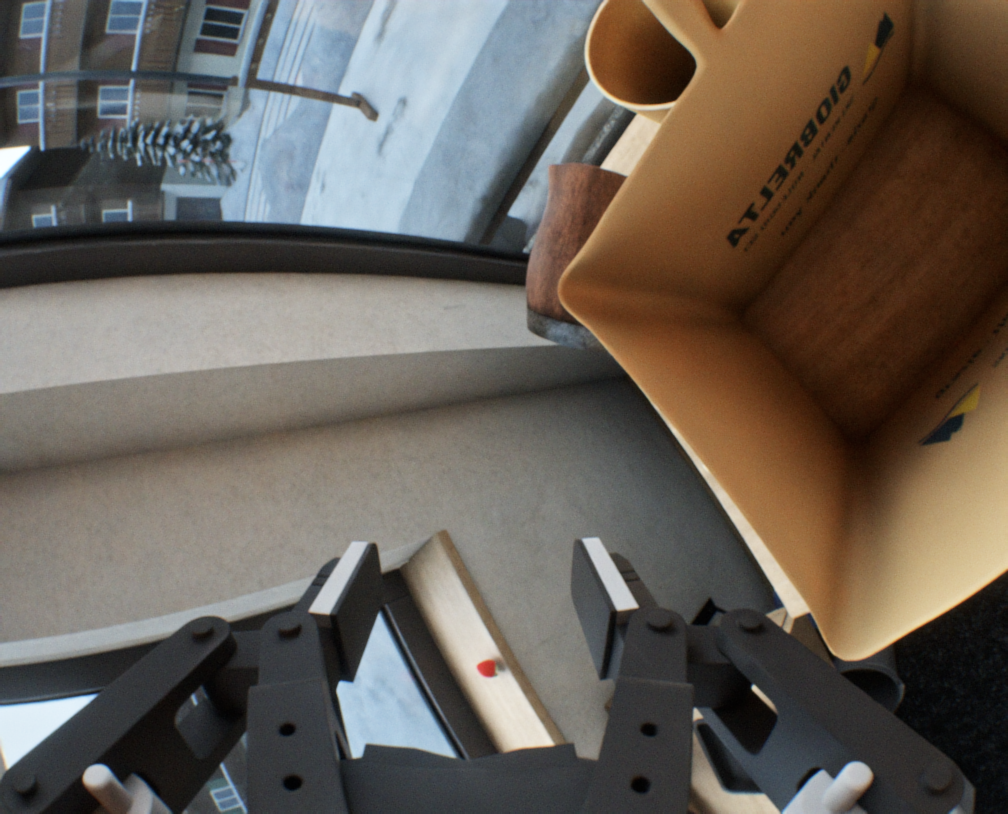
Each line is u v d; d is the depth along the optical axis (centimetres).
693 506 104.1
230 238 50.1
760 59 9.5
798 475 14.6
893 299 22.8
